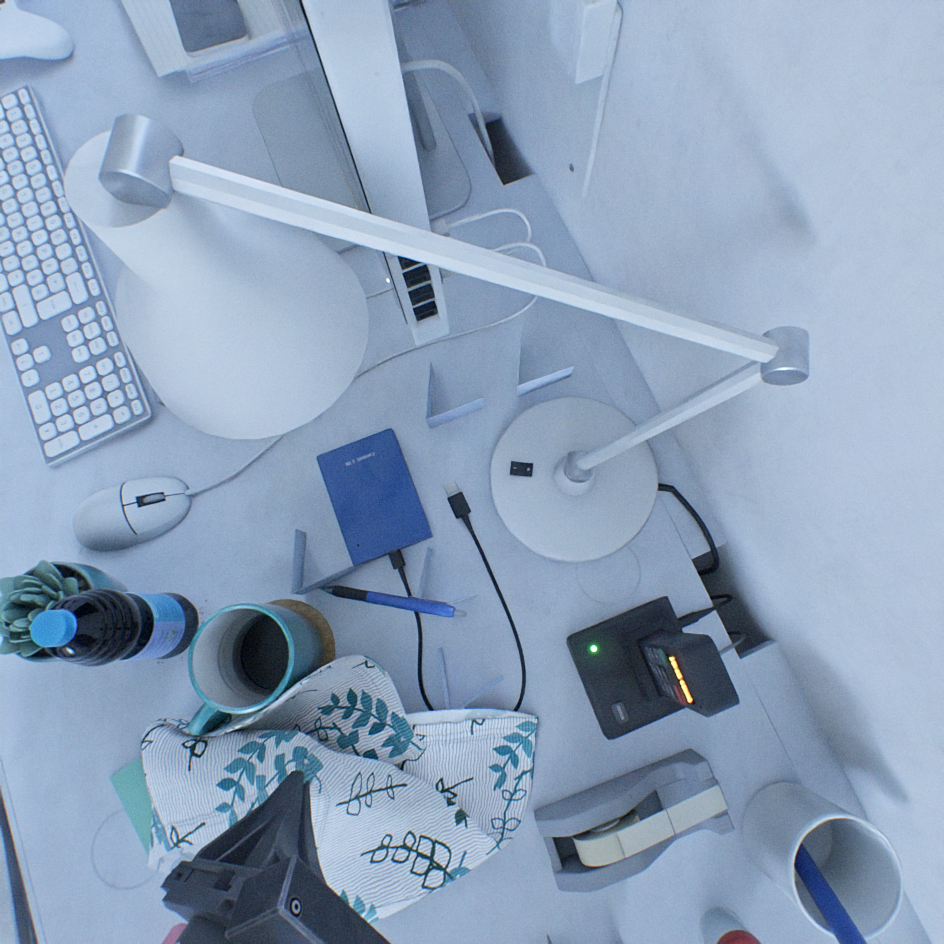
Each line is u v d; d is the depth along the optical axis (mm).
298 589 585
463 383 643
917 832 480
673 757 556
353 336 331
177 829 487
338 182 683
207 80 721
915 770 446
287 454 626
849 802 559
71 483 618
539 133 640
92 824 552
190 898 335
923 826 468
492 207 687
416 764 545
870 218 287
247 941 265
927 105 239
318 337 305
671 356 560
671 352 556
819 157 301
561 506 595
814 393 382
